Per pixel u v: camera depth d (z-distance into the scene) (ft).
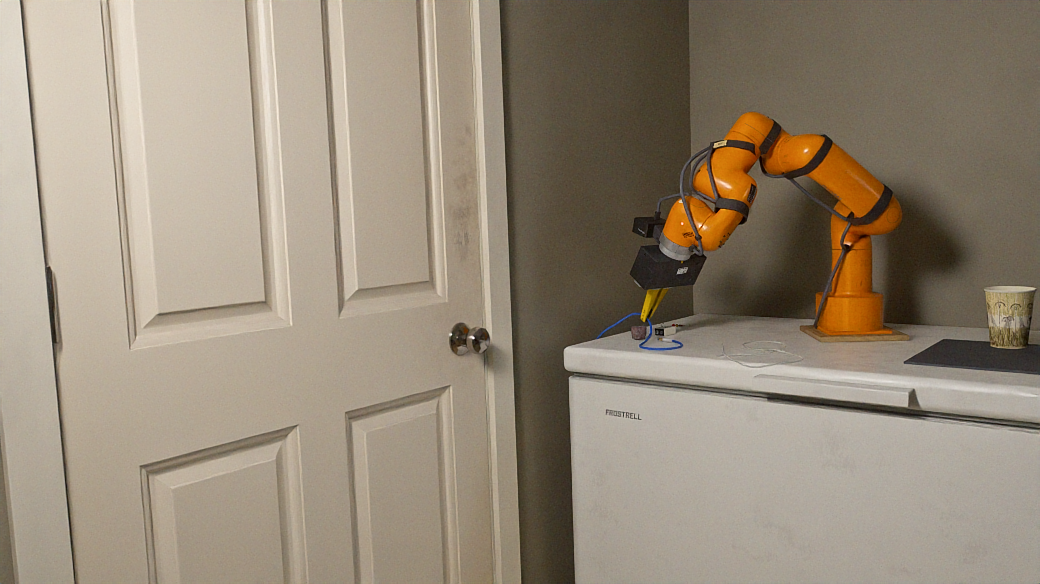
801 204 7.142
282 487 4.458
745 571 5.212
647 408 5.538
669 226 5.535
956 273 6.445
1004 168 6.173
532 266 5.983
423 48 5.144
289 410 4.433
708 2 7.482
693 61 7.629
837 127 6.891
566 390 6.357
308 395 4.524
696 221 5.409
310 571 4.576
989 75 6.173
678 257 5.603
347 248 4.732
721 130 7.527
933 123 6.440
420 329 5.152
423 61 5.148
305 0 4.418
